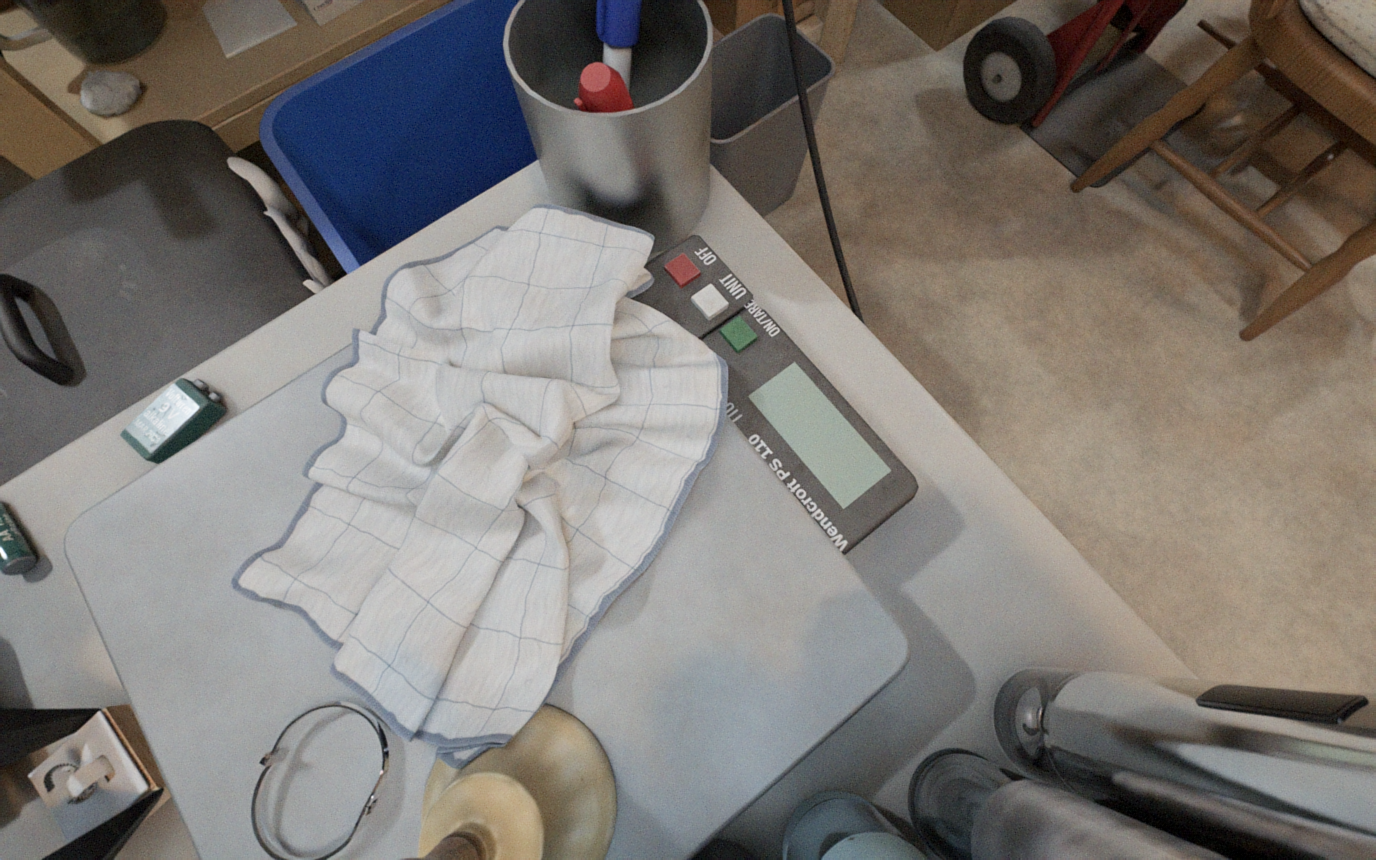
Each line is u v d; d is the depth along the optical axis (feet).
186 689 0.941
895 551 1.150
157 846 1.008
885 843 0.760
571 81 1.263
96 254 1.763
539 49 1.145
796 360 1.132
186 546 1.008
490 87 2.508
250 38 2.485
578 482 1.031
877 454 1.077
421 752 0.914
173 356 1.667
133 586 0.989
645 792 0.897
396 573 0.962
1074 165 4.339
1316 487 3.648
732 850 0.964
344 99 2.187
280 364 1.271
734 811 0.889
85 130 2.161
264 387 1.255
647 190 1.150
